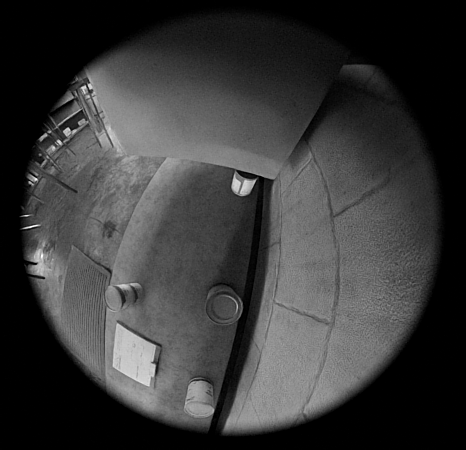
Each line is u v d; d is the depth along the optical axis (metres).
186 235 0.468
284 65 0.087
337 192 0.200
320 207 0.255
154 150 0.322
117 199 0.627
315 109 0.145
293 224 0.374
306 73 0.087
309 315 0.181
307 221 0.301
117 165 0.740
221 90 0.155
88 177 0.633
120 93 0.117
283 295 0.308
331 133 0.208
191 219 0.498
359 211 0.139
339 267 0.159
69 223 0.438
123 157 0.785
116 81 0.084
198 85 0.144
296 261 0.306
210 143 0.291
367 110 0.083
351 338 0.071
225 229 0.506
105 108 0.136
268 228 0.598
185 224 0.485
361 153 0.127
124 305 0.216
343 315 0.108
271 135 0.238
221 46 0.070
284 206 0.470
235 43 0.064
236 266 0.454
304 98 0.133
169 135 0.269
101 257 0.460
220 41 0.061
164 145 0.303
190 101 0.179
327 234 0.215
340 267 0.157
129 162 0.770
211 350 0.296
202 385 0.182
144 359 0.206
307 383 0.072
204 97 0.171
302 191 0.352
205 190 0.565
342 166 0.183
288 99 0.147
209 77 0.128
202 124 0.237
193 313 0.354
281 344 0.207
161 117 0.212
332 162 0.216
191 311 0.356
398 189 0.063
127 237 0.410
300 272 0.273
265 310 0.373
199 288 0.398
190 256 0.439
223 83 0.140
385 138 0.068
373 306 0.067
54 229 0.352
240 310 0.285
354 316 0.088
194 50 0.074
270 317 0.322
